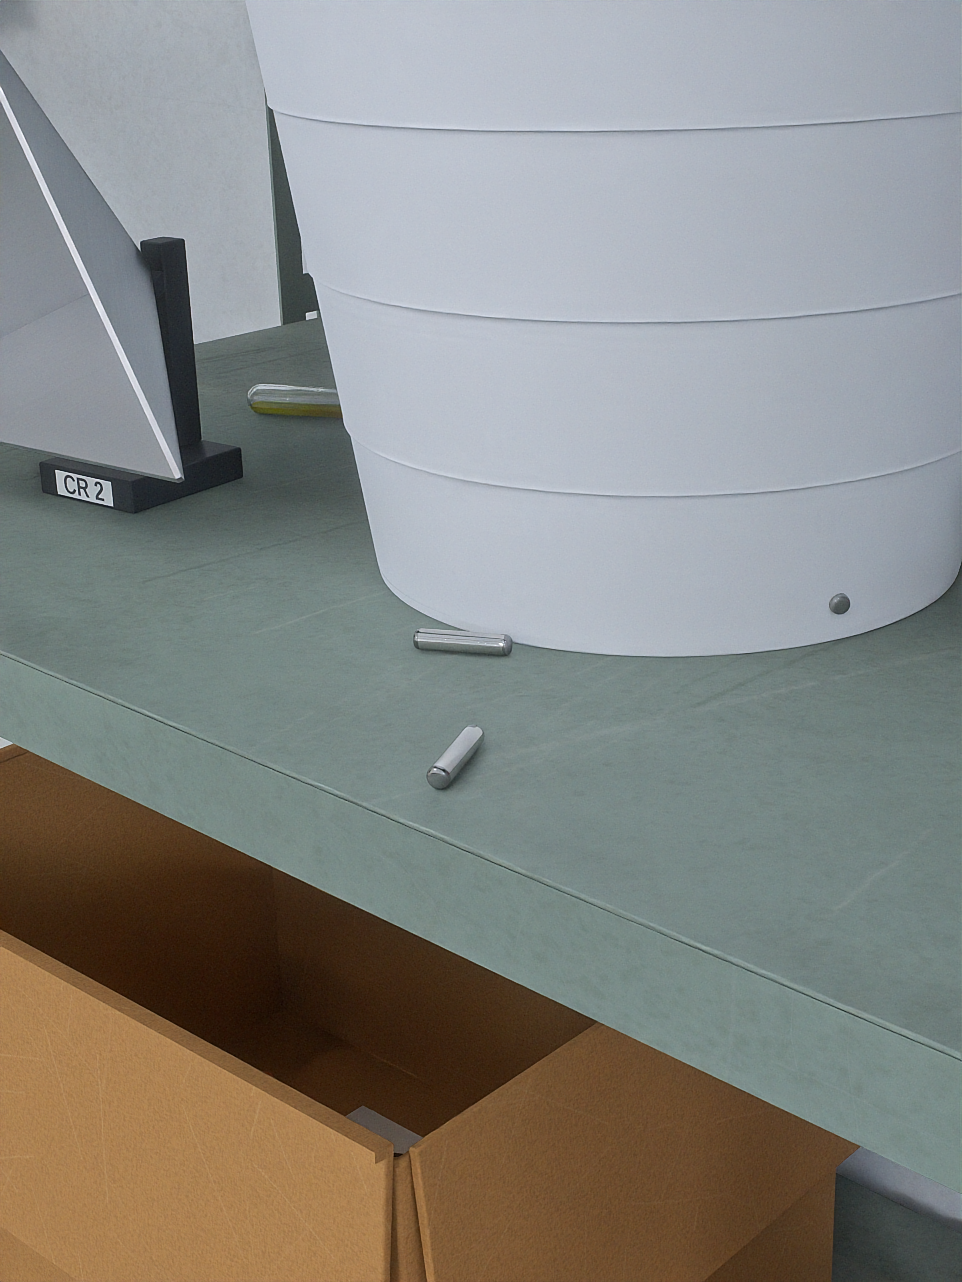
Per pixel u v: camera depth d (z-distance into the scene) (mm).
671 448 496
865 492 515
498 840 428
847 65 450
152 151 1110
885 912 392
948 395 517
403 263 501
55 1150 722
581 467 503
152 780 512
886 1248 871
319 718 496
